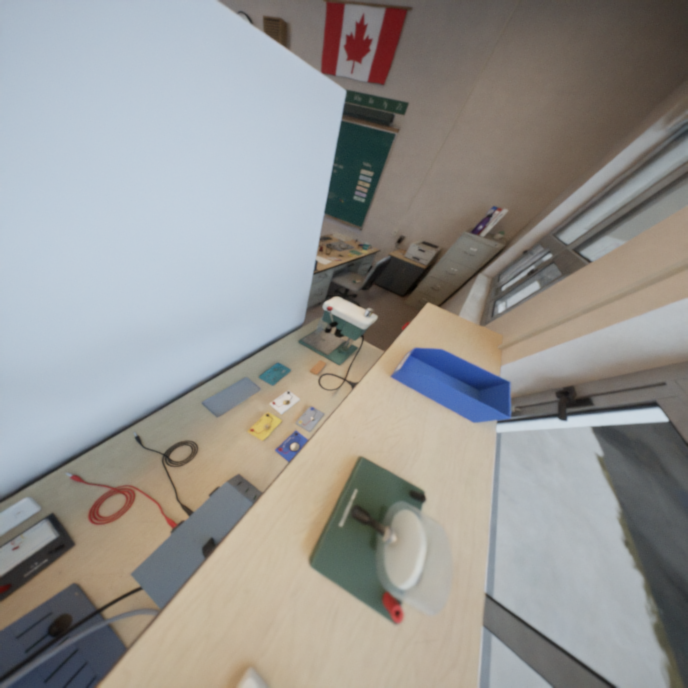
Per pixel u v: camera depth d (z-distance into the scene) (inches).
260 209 16.31
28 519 15.84
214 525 14.03
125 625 13.55
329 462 10.51
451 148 81.45
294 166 15.90
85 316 12.46
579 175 70.39
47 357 12.47
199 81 9.35
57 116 7.43
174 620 6.35
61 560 14.83
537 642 9.28
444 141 81.09
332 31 75.65
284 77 11.57
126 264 12.17
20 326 10.60
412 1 63.60
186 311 17.89
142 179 10.18
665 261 13.71
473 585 8.35
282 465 22.06
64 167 8.28
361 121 89.30
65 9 6.33
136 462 19.66
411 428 12.92
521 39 59.07
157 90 8.66
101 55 7.25
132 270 12.62
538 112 65.93
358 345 38.97
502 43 60.94
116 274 12.14
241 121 11.50
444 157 84.26
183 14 7.88
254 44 9.82
